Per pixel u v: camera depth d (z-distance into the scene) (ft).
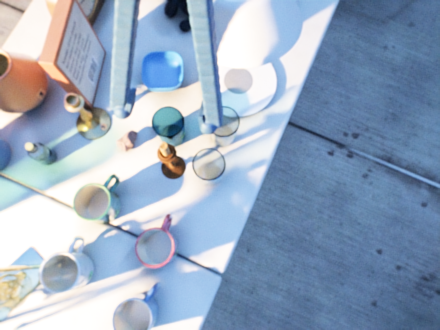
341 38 5.980
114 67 1.842
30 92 2.709
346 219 5.298
